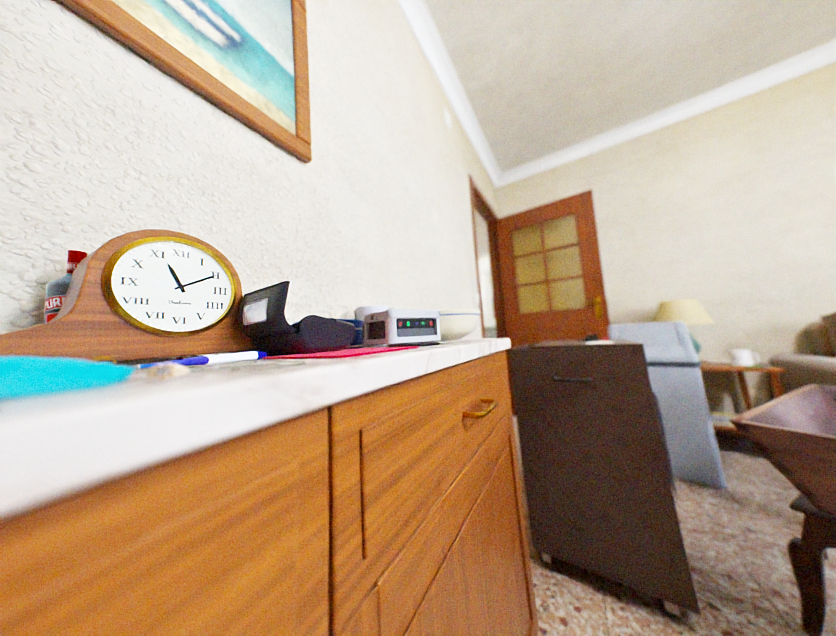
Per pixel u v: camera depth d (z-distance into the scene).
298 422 0.191
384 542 0.254
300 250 0.707
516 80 1.886
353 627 0.216
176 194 0.499
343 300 0.819
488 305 7.321
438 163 1.613
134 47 0.470
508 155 2.638
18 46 0.387
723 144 2.150
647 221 2.332
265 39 0.680
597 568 0.899
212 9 0.584
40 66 0.398
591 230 2.342
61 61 0.414
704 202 2.172
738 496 1.375
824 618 0.795
